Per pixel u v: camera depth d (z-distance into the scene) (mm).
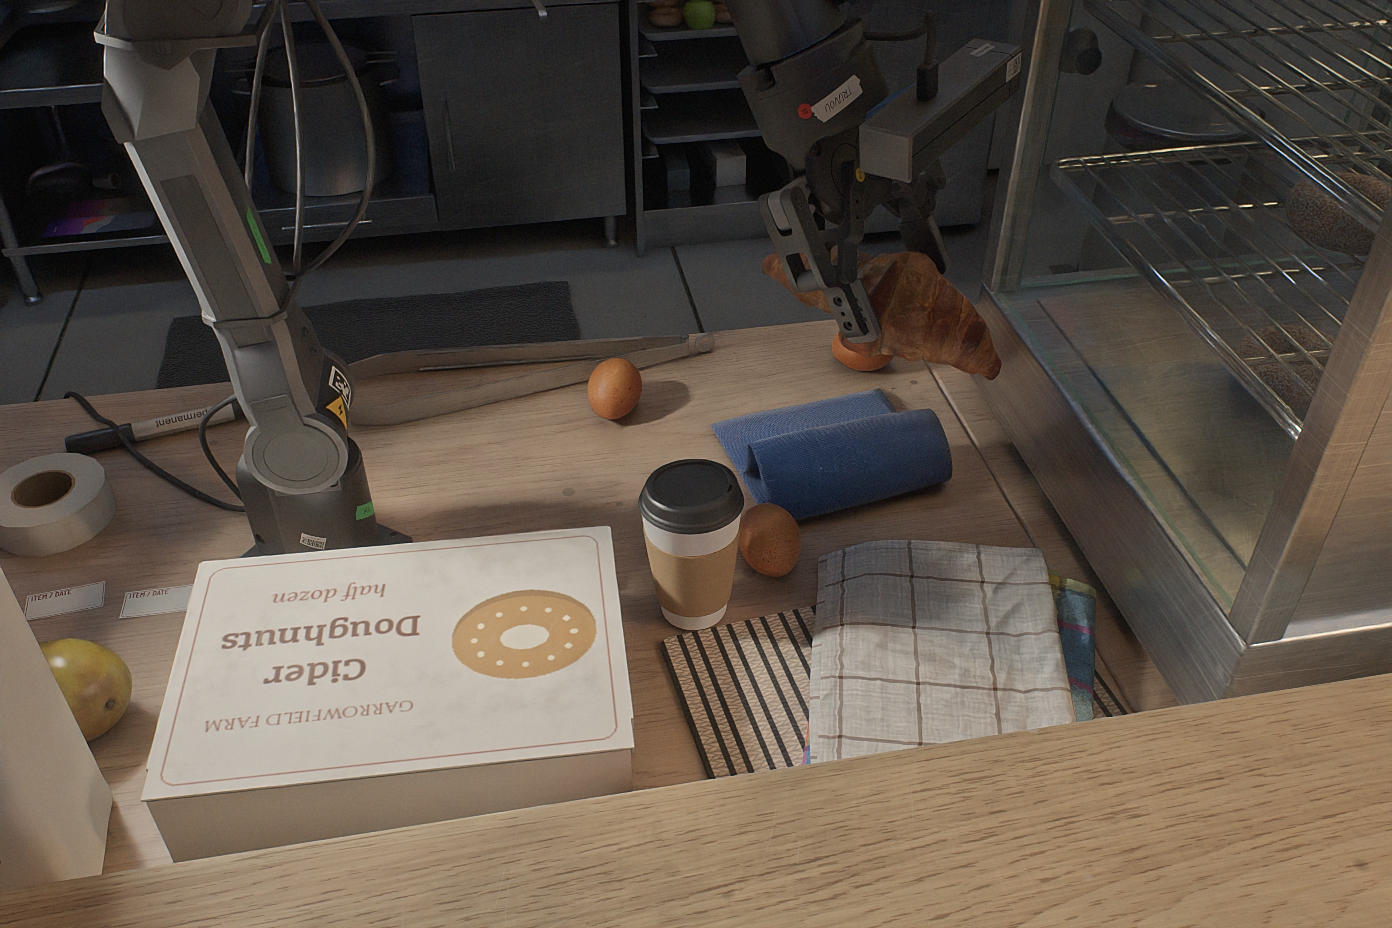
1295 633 678
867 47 666
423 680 702
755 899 521
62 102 2552
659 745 743
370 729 674
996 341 959
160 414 1006
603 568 773
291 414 744
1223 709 601
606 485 934
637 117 2793
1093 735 588
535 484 936
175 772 652
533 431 988
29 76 2575
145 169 653
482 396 1009
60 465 910
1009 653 768
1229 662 688
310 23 3140
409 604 749
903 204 750
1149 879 528
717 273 2956
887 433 913
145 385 2595
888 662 763
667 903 519
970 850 539
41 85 2537
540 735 671
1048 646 766
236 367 730
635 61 2712
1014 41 3105
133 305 2847
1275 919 513
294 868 533
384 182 2999
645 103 2810
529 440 978
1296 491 611
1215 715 598
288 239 2863
